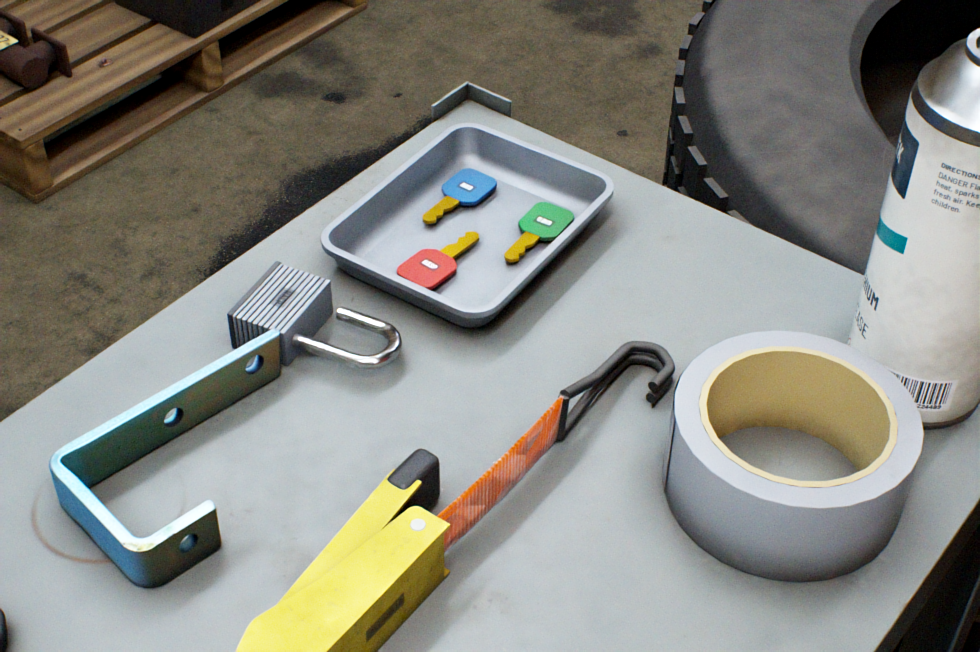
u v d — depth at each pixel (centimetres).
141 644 56.4
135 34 244.3
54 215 225.1
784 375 63.5
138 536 60.4
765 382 63.8
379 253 74.4
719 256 74.8
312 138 241.7
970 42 55.9
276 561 59.6
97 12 247.4
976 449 64.9
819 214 88.9
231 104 248.9
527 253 74.6
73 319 207.3
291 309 68.0
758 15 105.6
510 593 58.5
